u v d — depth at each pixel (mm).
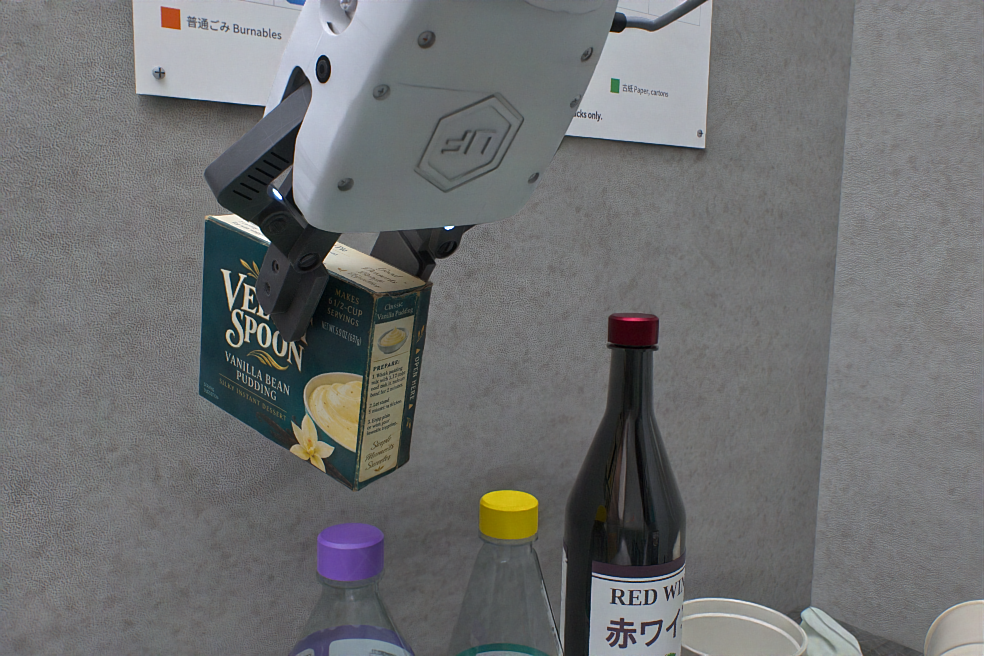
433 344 538
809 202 780
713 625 683
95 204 406
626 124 618
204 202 438
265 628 488
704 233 692
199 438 451
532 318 587
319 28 269
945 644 610
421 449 541
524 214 572
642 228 645
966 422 740
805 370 808
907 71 757
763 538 797
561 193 590
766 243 746
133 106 412
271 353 382
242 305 388
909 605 788
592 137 600
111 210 411
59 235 398
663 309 671
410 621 552
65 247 401
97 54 400
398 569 541
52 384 404
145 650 446
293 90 305
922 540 775
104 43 401
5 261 386
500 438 581
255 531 477
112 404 422
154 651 449
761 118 721
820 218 794
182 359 441
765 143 728
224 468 462
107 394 420
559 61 292
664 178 654
